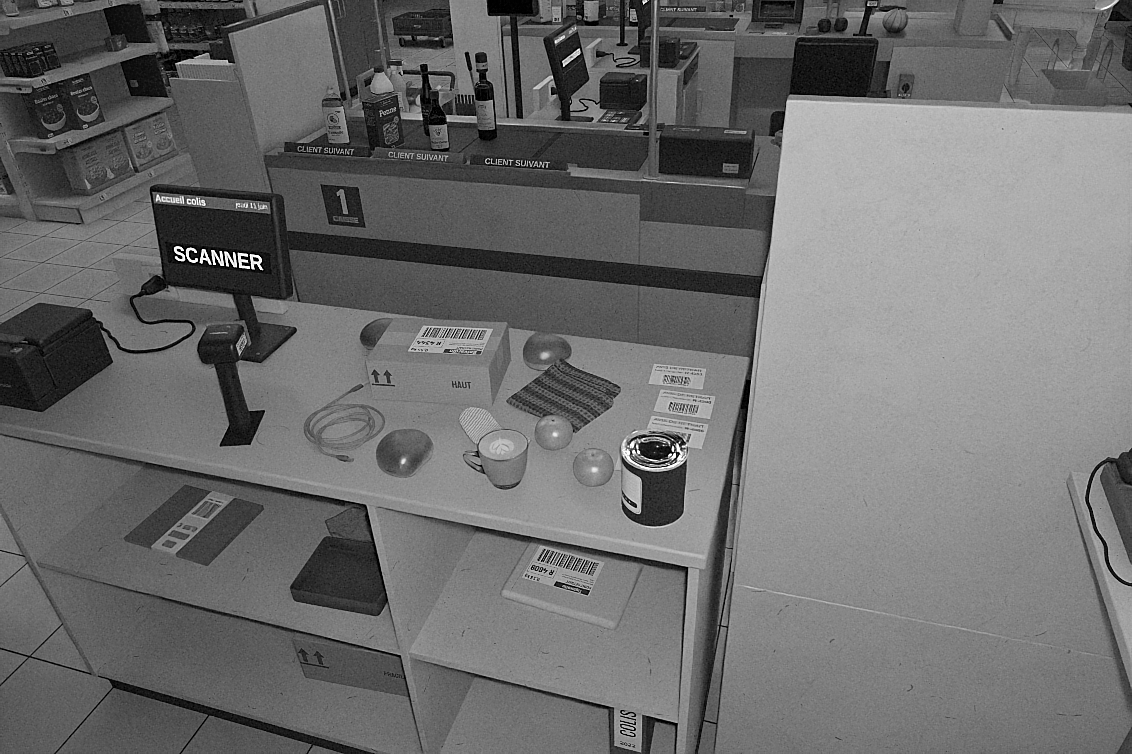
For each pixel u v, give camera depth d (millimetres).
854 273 1146
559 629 1619
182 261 1673
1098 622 1345
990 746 1576
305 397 1588
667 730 1852
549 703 1922
